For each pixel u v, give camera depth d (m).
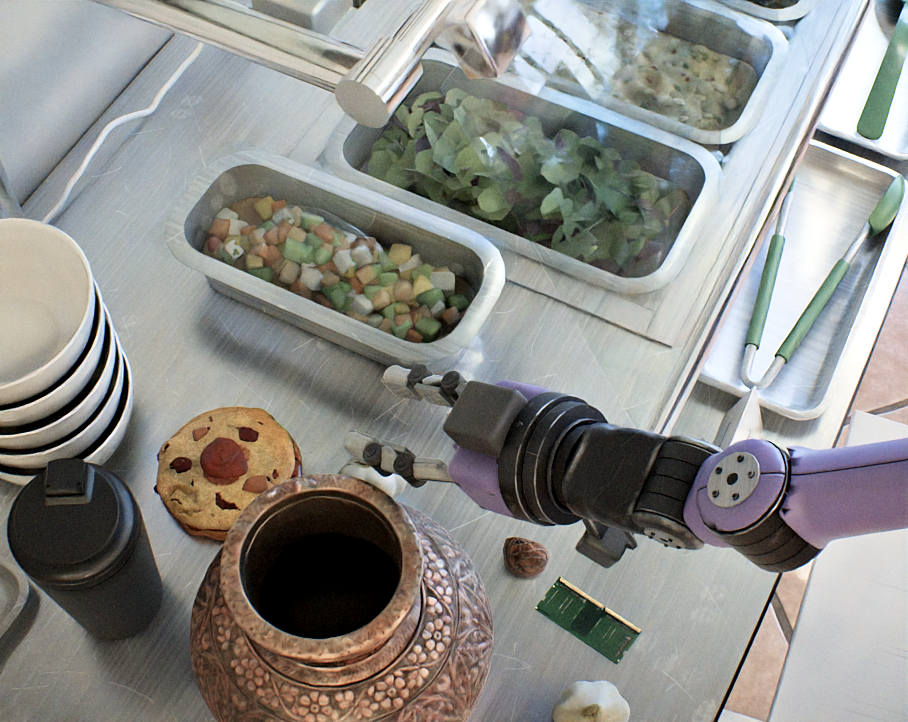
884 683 0.838
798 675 0.843
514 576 0.920
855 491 0.550
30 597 0.902
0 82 1.034
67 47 1.101
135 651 0.881
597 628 0.895
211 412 0.980
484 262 1.004
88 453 0.964
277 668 0.735
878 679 0.840
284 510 0.746
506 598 0.910
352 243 1.035
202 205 1.045
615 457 0.654
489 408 0.677
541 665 0.880
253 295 0.985
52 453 0.886
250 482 0.932
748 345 1.020
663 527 0.615
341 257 1.014
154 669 0.873
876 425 0.958
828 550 0.898
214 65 1.218
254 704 0.736
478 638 0.779
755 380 1.002
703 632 0.894
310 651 0.684
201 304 1.058
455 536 0.939
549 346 1.036
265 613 0.868
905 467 0.540
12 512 0.810
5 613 0.890
